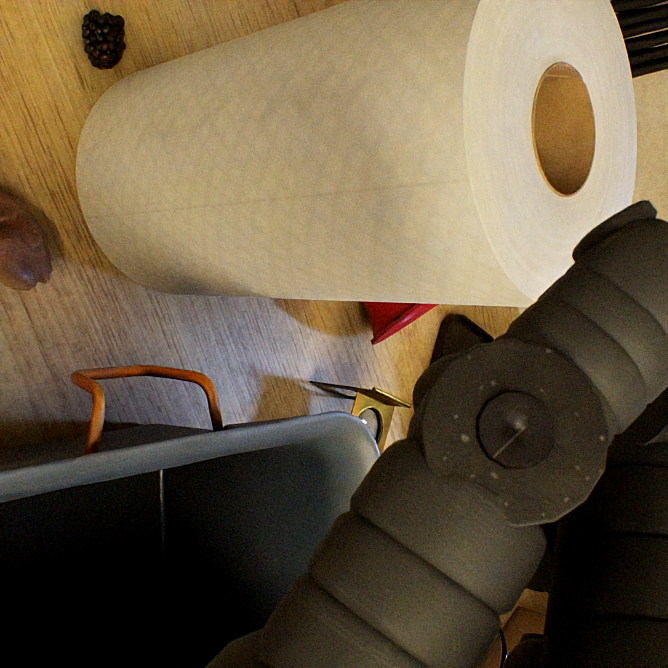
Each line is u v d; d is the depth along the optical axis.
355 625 0.063
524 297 0.253
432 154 0.229
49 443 0.360
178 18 0.414
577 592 0.071
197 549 0.402
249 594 0.379
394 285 0.281
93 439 0.252
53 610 0.371
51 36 0.363
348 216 0.262
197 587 0.399
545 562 0.132
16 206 0.330
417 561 0.064
